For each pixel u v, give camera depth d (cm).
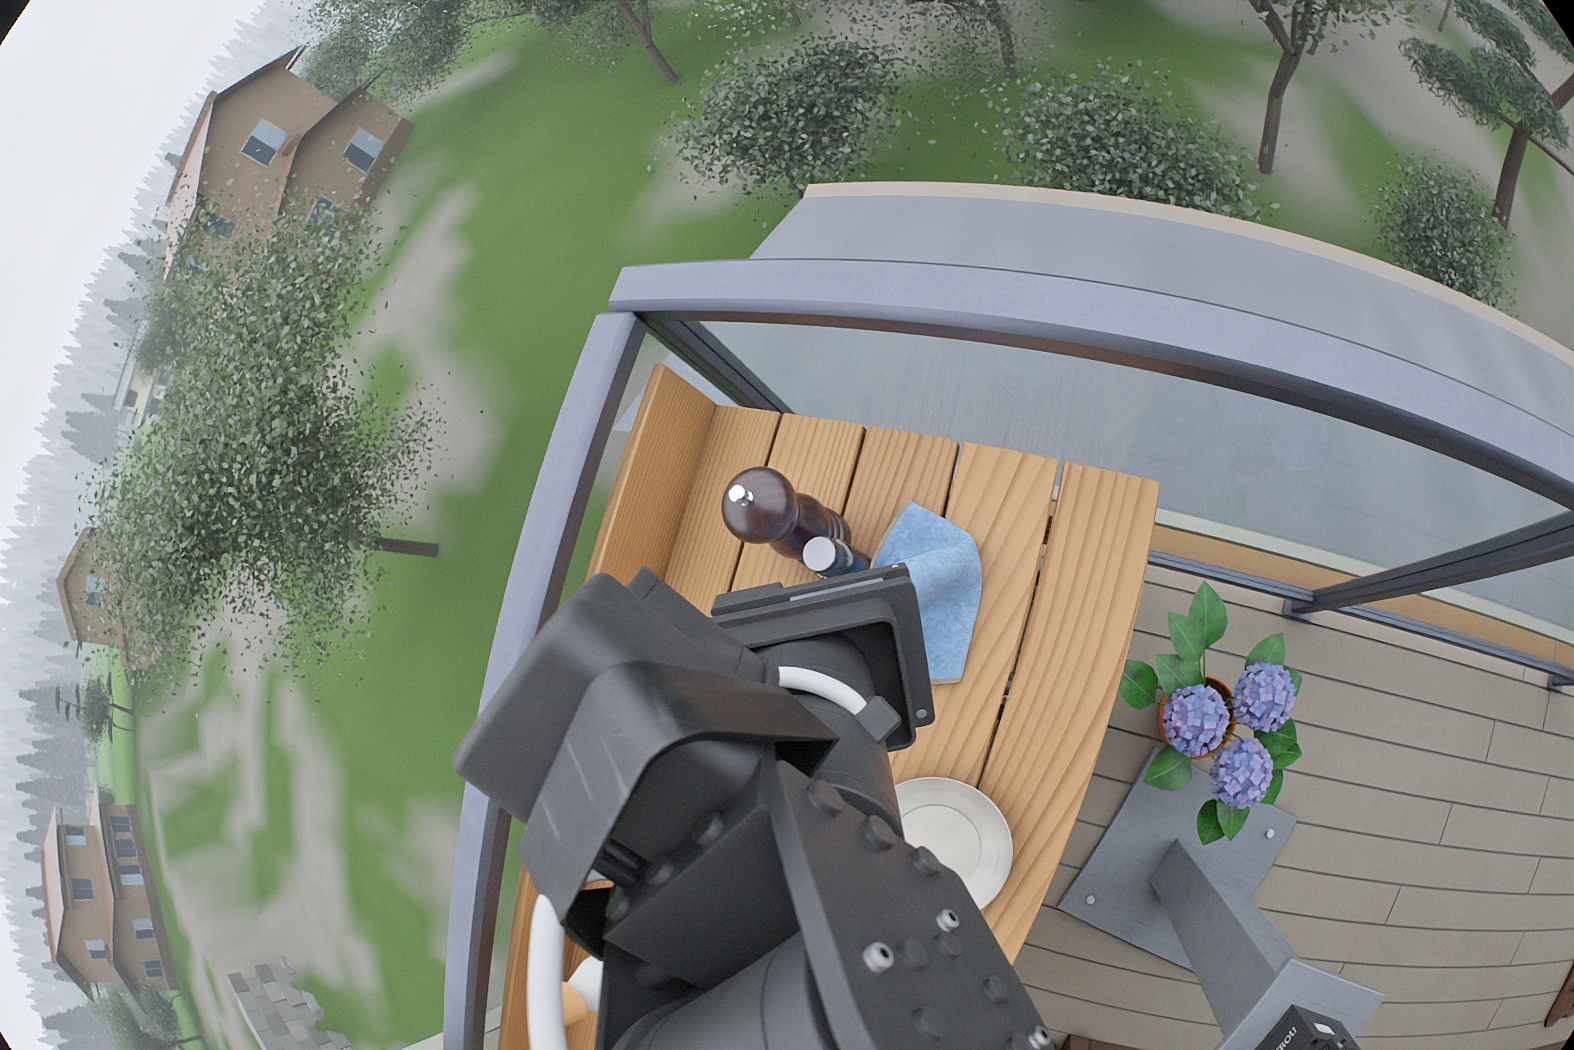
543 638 10.3
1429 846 58.5
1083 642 41.3
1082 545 42.7
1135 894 86.6
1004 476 46.3
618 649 10.8
